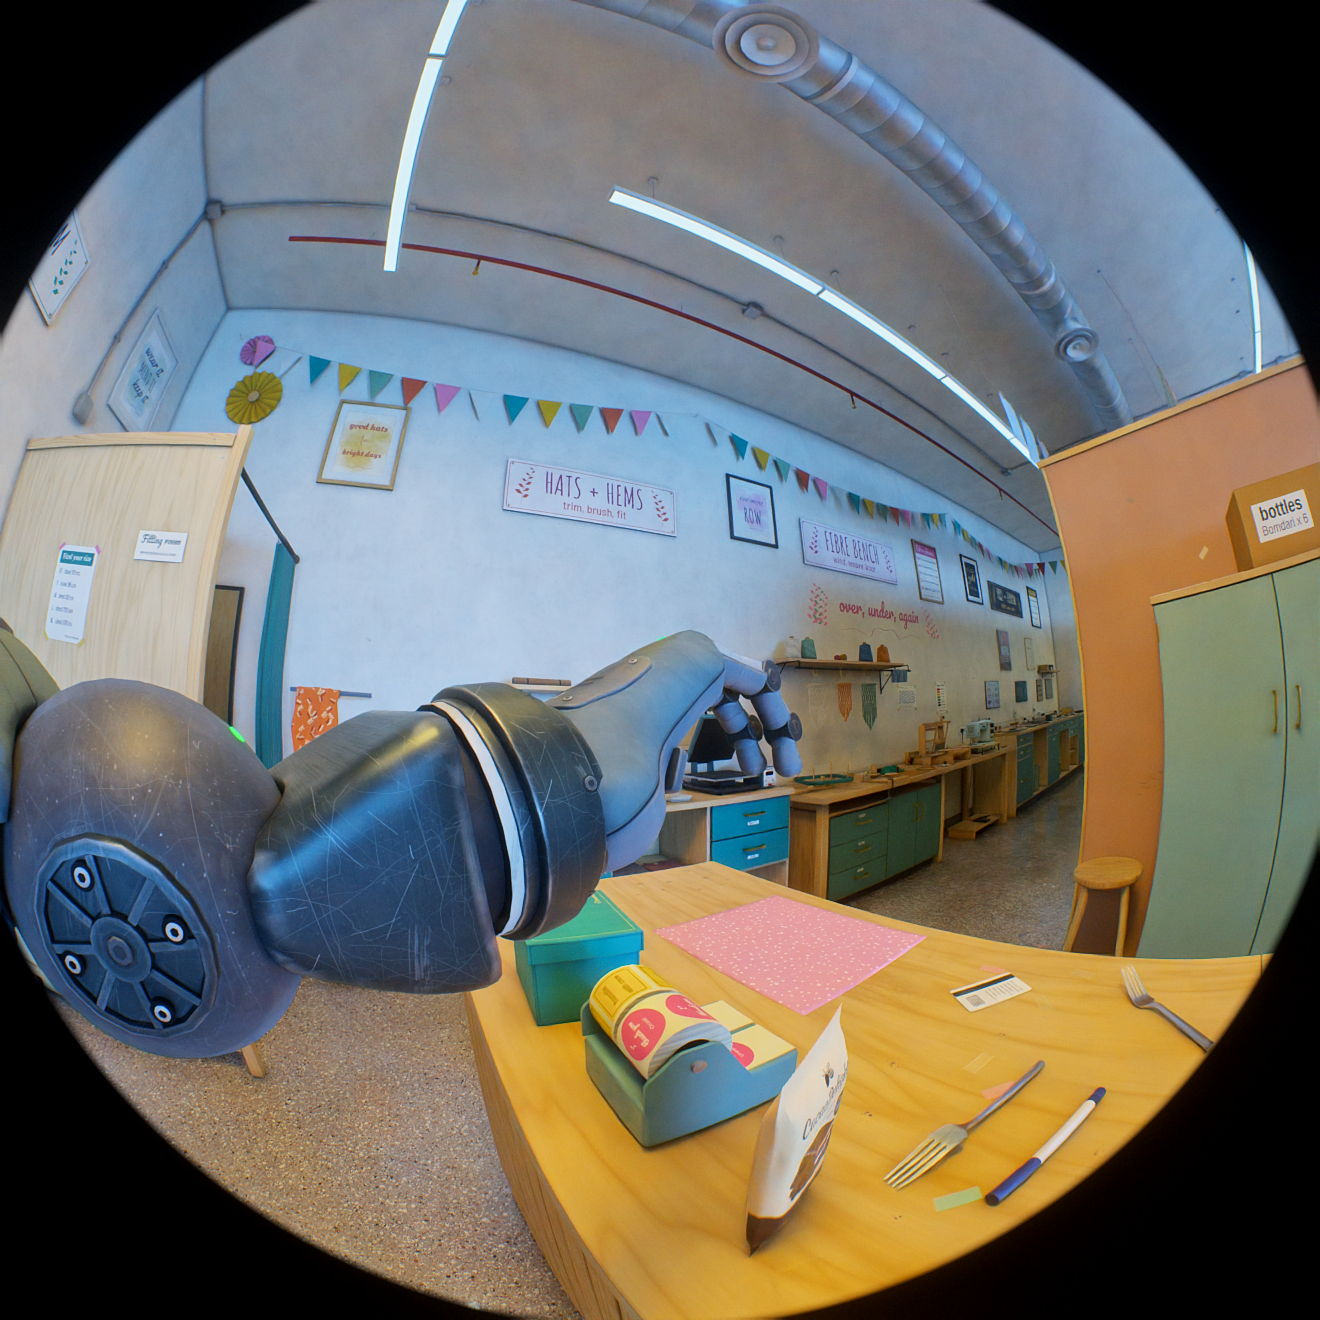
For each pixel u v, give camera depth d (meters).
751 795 2.372
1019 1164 0.091
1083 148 0.778
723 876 0.921
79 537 0.740
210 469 1.014
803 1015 0.387
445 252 1.960
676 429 3.298
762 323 2.753
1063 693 6.099
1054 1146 0.085
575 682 2.643
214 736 0.061
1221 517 0.793
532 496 2.700
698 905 0.761
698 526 3.216
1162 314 1.522
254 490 1.312
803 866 2.737
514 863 0.085
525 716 0.102
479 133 1.329
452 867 0.073
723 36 0.686
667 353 3.092
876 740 3.676
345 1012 1.240
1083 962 0.303
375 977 0.057
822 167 1.534
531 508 2.685
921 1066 0.253
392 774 0.069
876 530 4.175
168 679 0.885
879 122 0.993
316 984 1.371
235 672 1.818
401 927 0.063
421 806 0.071
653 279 2.411
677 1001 0.281
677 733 0.151
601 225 1.999
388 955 0.060
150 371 1.314
